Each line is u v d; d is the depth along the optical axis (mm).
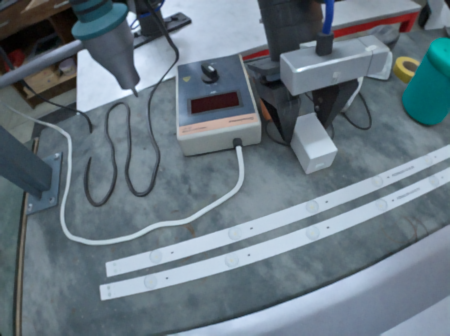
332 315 182
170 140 349
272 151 323
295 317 182
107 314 237
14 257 277
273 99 232
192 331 179
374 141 316
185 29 562
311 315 181
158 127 364
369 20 548
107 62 202
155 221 290
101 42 182
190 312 235
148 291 249
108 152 351
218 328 179
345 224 264
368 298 184
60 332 227
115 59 202
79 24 173
